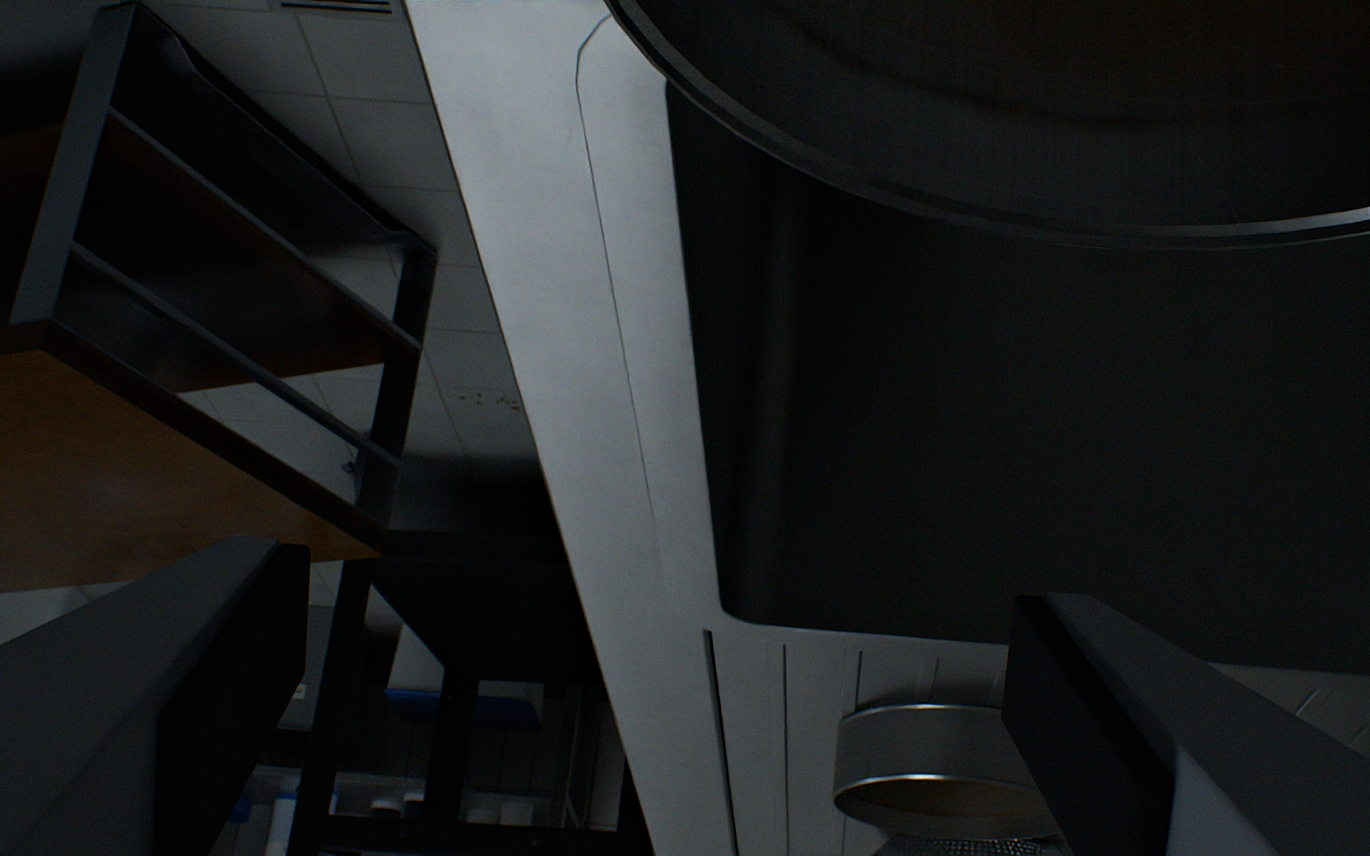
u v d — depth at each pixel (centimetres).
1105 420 133.1
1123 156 49.5
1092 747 10.5
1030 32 50.9
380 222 265.1
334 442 335.6
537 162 78.4
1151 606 127.5
